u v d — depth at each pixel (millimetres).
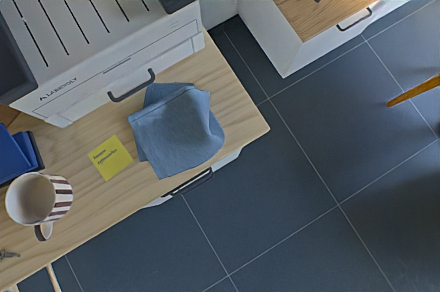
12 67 449
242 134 633
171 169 617
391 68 1436
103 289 1275
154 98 643
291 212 1324
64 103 552
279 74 1435
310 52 1172
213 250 1299
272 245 1301
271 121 1396
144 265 1290
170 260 1293
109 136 635
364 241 1300
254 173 1355
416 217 1315
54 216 565
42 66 481
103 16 496
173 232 1313
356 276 1275
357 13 1040
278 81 1429
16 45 475
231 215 1324
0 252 588
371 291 1264
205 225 1318
